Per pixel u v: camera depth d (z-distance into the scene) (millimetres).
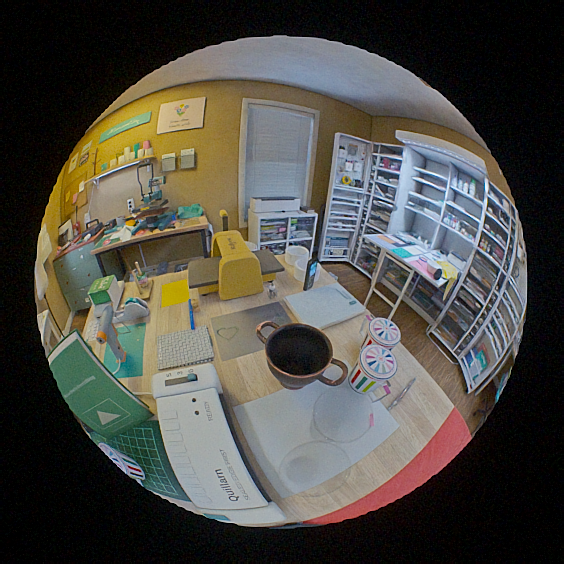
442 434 209
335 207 2296
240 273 556
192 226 1459
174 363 383
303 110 1668
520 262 400
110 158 1072
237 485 149
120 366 336
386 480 160
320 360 369
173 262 2070
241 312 557
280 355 396
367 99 1359
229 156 1750
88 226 1322
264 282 692
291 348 407
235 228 2285
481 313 1082
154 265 1993
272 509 107
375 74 631
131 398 212
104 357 337
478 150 622
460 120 426
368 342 406
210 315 536
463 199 1254
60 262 932
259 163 1966
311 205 2538
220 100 1286
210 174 1784
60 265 944
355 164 1895
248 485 152
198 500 94
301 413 326
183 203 1834
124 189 1396
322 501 148
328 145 2084
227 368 402
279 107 1573
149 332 450
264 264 676
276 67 890
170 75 553
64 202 847
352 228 2453
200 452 189
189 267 630
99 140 776
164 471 158
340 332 517
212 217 2080
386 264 2262
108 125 713
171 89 902
